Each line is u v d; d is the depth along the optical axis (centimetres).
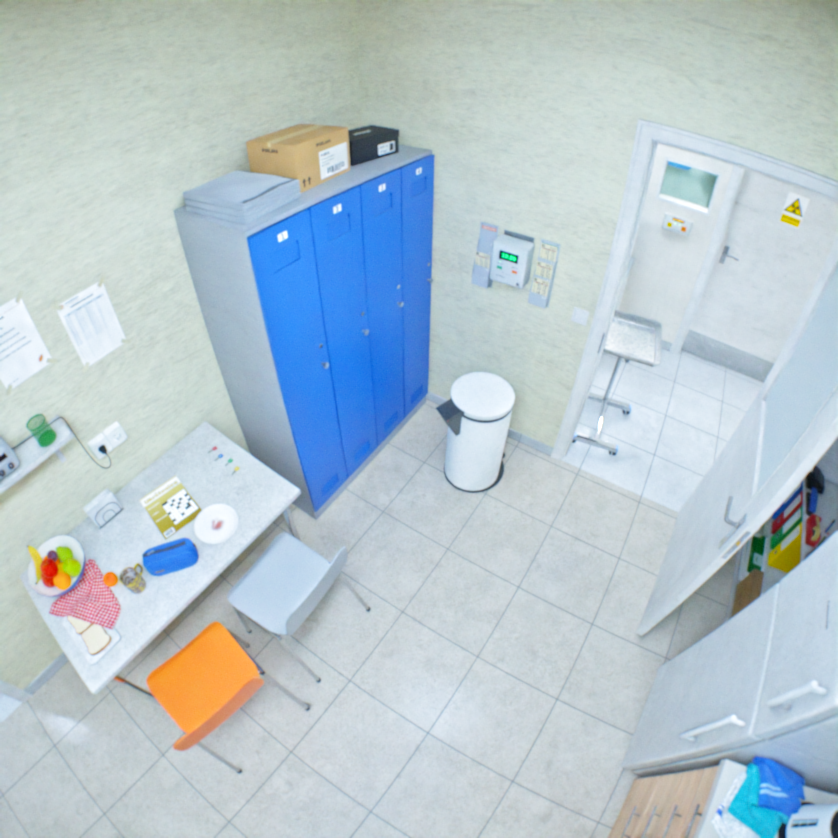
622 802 139.6
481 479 270.8
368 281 218.5
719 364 368.0
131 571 153.5
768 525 215.9
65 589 144.9
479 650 203.9
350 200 185.1
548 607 219.9
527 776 154.7
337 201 178.7
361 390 250.5
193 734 111.6
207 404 225.0
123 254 157.9
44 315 137.5
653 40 141.8
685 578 173.4
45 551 154.5
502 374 286.6
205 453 209.3
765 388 180.3
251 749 162.8
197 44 145.4
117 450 184.4
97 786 135.4
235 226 152.0
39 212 123.3
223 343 203.8
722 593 214.3
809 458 106.9
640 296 376.5
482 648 204.7
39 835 107.6
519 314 254.7
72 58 110.2
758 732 81.4
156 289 176.9
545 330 250.2
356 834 136.0
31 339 135.6
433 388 332.1
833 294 130.3
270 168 174.3
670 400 337.0
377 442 291.4
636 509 263.9
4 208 112.2
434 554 246.9
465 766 160.2
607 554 241.8
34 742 143.3
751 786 78.8
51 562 143.5
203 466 203.3
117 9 113.9
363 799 148.5
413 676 194.3
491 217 231.3
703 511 200.4
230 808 140.0
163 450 208.6
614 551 242.9
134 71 130.6
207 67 153.8
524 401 288.0
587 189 194.0
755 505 133.5
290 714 177.6
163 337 188.4
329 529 258.7
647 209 332.8
